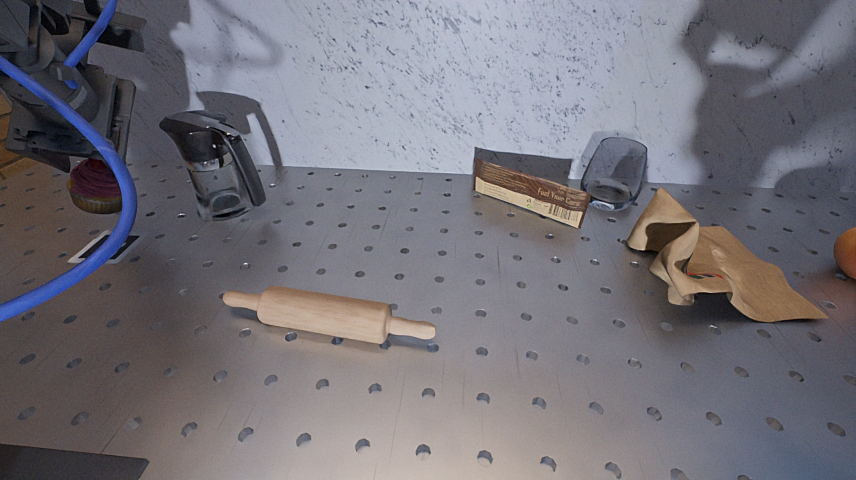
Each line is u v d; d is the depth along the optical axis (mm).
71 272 182
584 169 664
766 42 523
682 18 515
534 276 476
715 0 500
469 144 655
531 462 304
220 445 314
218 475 296
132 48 419
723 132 603
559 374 367
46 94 230
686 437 320
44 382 358
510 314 426
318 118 650
